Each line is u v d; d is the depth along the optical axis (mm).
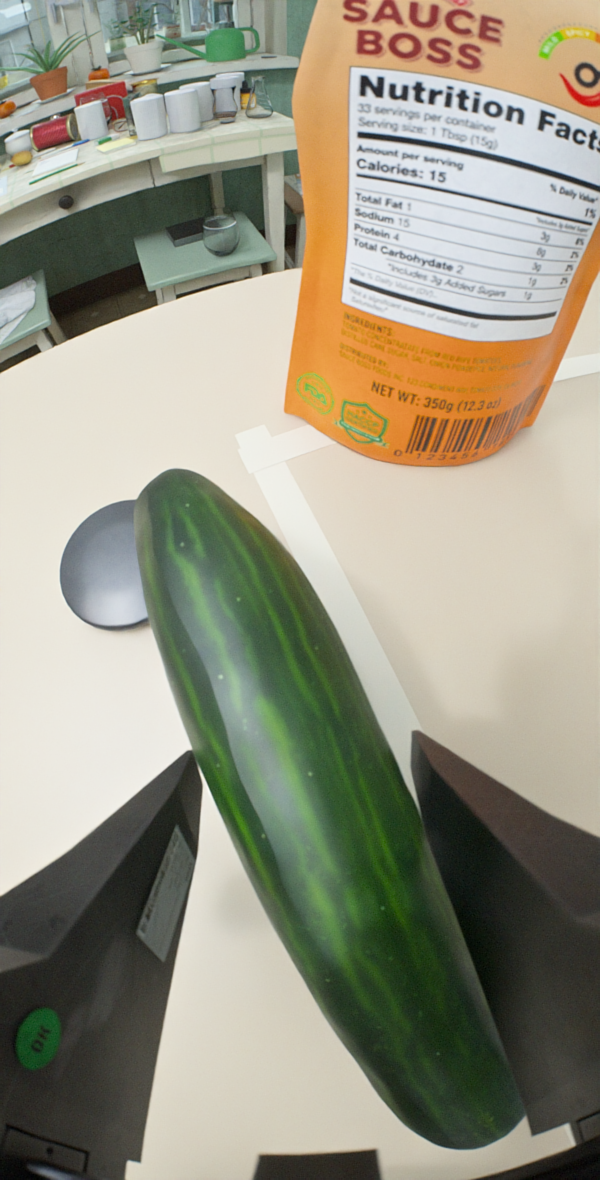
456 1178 80
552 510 182
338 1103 103
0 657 159
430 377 139
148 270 885
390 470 187
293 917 67
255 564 87
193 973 123
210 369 206
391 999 60
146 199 1170
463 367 133
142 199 1163
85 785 144
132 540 163
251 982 123
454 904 68
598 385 212
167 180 718
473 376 137
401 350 134
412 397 149
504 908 50
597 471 191
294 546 174
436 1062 54
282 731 74
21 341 876
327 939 64
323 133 78
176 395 200
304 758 73
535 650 162
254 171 1213
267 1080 107
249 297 226
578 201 79
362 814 73
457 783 68
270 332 215
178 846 72
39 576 170
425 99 62
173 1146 90
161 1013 54
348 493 183
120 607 156
